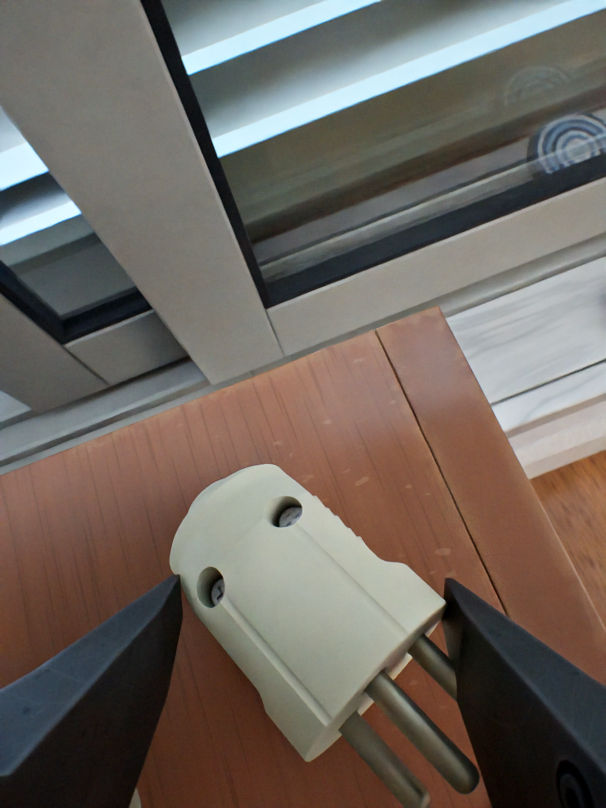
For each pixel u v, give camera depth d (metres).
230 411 0.155
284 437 0.151
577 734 0.071
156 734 0.132
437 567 0.135
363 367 0.154
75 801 0.078
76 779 0.078
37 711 0.075
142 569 0.144
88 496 0.153
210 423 0.155
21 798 0.067
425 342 0.154
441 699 0.126
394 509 0.141
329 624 0.100
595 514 0.740
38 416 0.465
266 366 0.452
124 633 0.096
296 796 0.124
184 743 0.130
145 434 0.156
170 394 0.443
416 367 0.152
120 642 0.093
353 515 0.142
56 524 0.151
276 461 0.149
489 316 0.450
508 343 0.441
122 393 0.462
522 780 0.084
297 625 0.102
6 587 0.148
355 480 0.145
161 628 0.105
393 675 0.122
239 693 0.132
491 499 0.139
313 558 0.107
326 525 0.113
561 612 0.129
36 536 0.151
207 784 0.127
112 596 0.143
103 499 0.152
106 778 0.087
